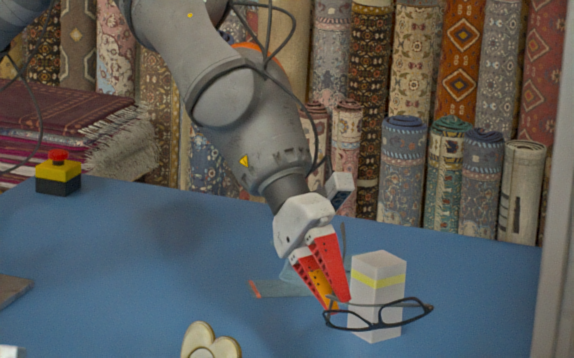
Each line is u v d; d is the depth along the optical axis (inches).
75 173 113.20
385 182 149.49
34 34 173.69
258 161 72.06
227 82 71.55
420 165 149.14
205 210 111.08
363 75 153.82
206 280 97.65
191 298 94.57
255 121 72.36
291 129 72.84
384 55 153.99
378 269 87.83
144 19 75.73
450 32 151.30
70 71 172.04
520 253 105.56
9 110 153.04
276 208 72.37
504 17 147.20
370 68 153.54
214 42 72.45
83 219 107.76
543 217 146.29
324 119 153.32
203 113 72.04
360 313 89.62
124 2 76.57
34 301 92.65
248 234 106.55
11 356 44.43
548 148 144.51
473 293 97.79
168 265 99.88
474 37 150.98
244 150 72.40
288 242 72.43
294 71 157.62
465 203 146.85
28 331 88.19
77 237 104.10
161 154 171.96
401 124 147.45
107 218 108.24
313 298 95.63
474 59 151.69
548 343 36.89
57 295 93.80
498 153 144.94
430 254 104.48
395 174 148.59
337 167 153.38
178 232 106.19
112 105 156.87
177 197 113.65
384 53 153.90
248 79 71.59
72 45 171.08
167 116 170.66
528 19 148.68
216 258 101.62
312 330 90.68
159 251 102.33
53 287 95.04
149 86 170.15
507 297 97.38
